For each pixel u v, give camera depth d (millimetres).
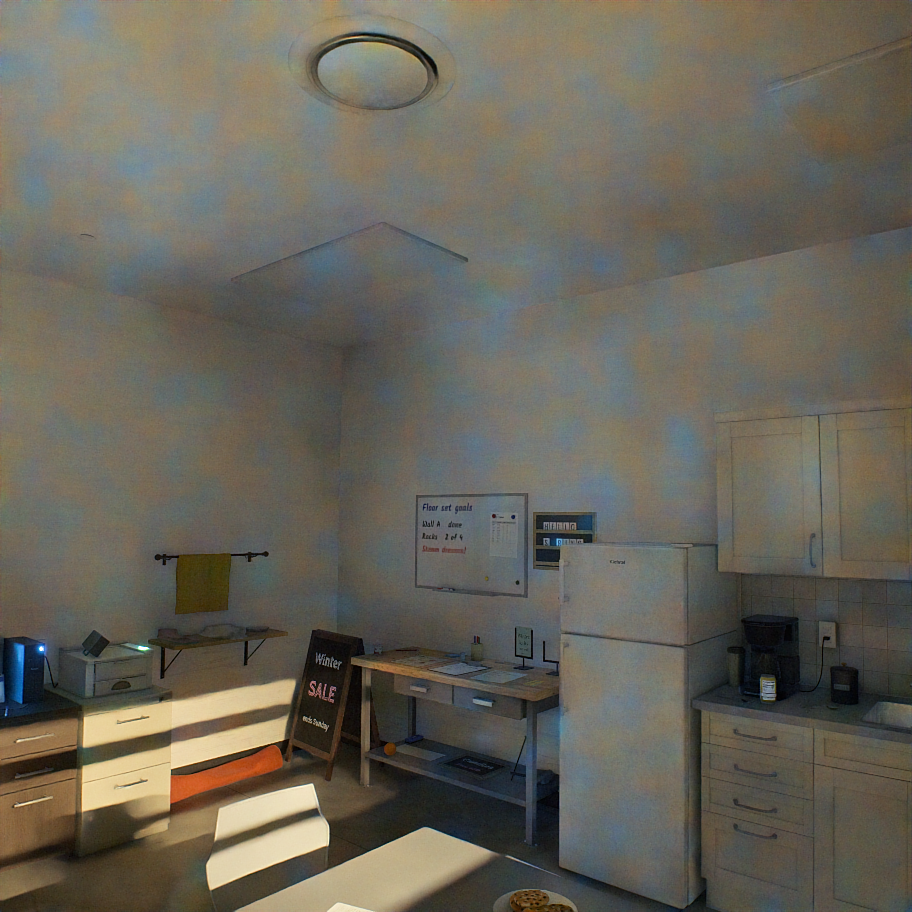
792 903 2808
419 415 5114
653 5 1847
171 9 1871
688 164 2696
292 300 4467
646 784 3130
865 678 3204
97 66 2113
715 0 1821
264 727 5003
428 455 5034
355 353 5599
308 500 5384
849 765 2718
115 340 4329
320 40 1985
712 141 2525
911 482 2873
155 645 4437
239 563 4916
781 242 3436
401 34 1960
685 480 3828
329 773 4589
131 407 4389
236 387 4957
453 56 2076
